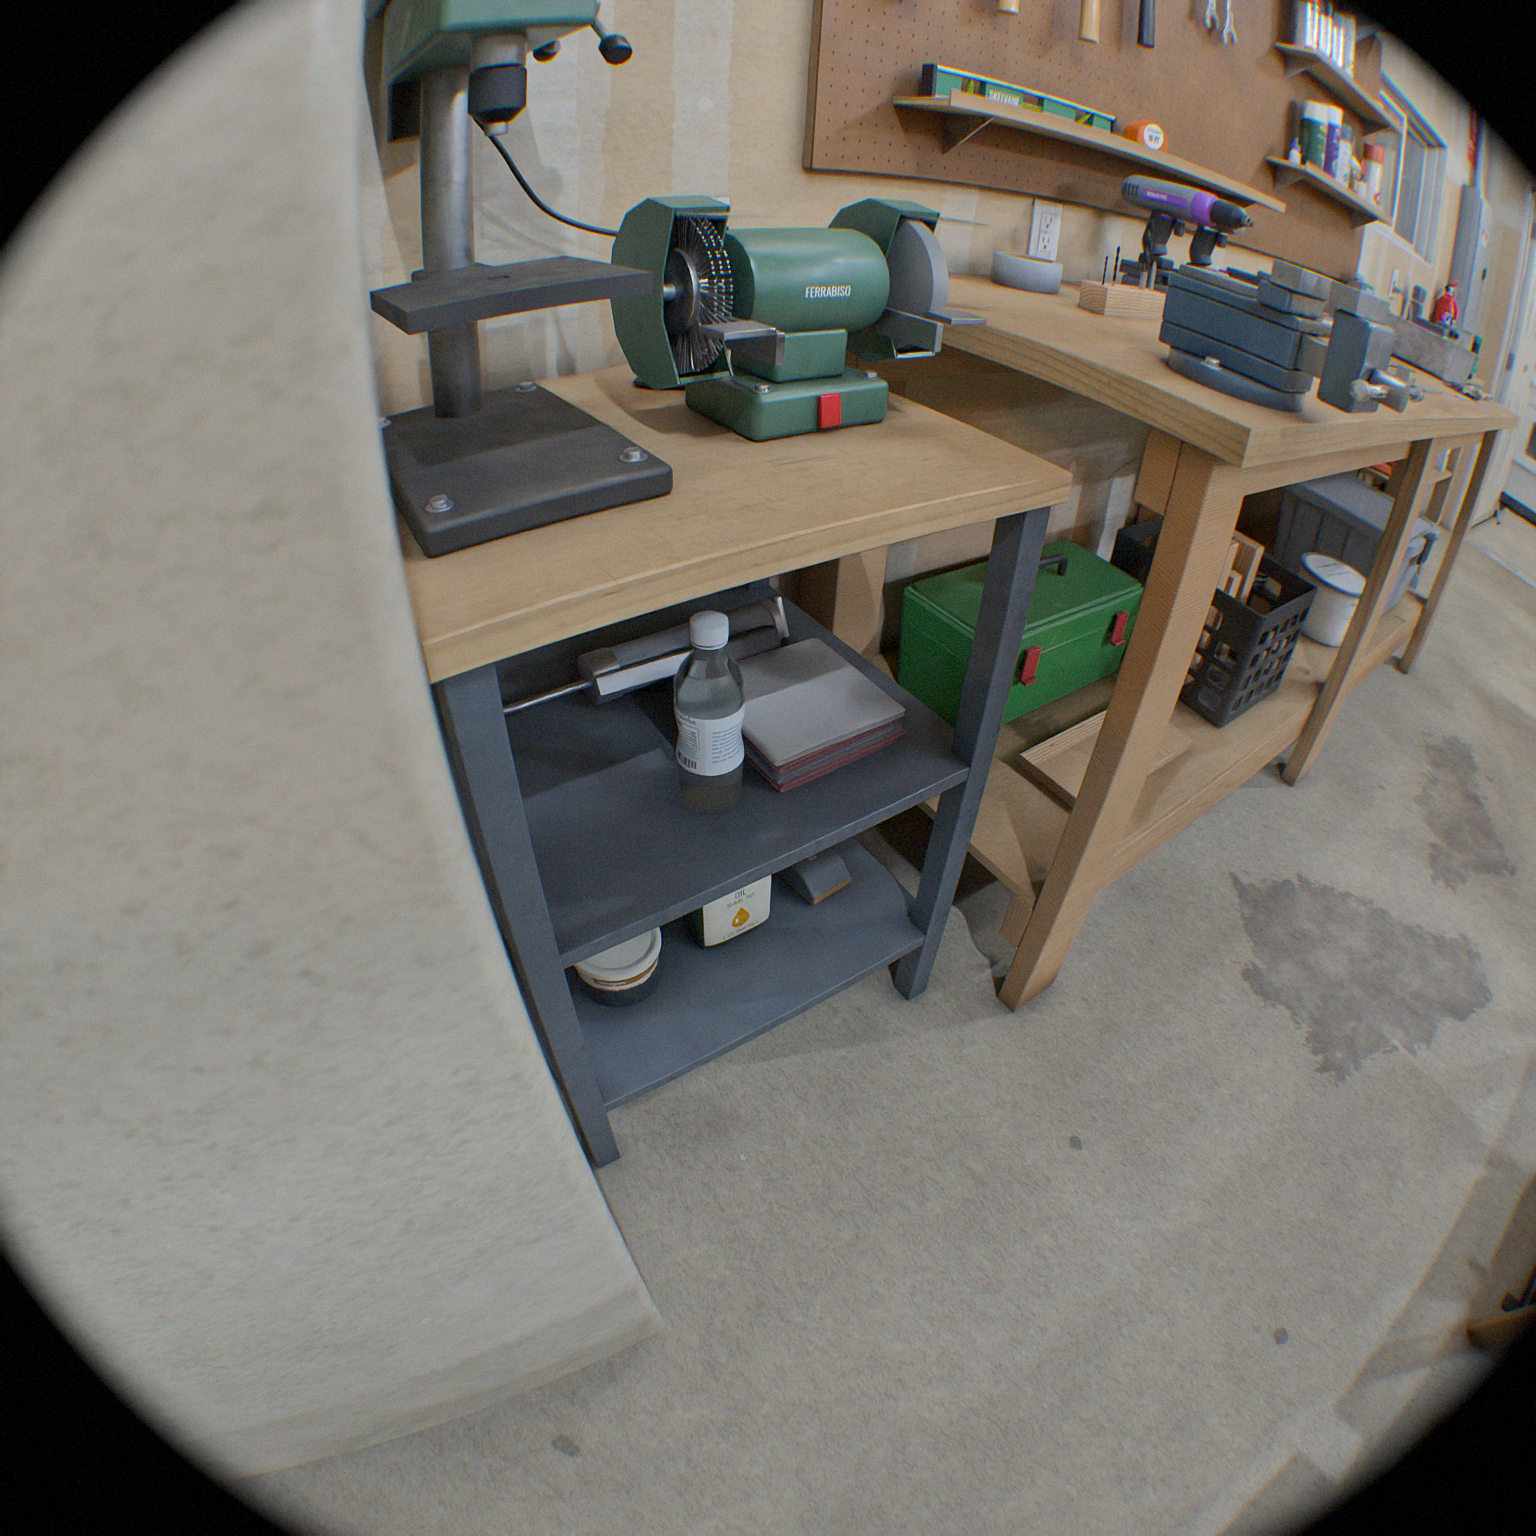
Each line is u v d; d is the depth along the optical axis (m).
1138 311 0.965
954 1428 0.717
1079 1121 1.053
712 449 0.689
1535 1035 1.080
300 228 0.119
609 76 0.668
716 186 0.829
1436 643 2.238
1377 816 1.561
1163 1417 0.697
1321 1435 0.620
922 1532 0.604
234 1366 0.333
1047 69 0.900
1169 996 1.217
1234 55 1.030
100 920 0.169
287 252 0.121
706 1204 0.950
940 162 0.935
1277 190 1.343
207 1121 0.229
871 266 0.666
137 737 0.156
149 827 0.169
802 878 1.132
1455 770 1.708
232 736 0.174
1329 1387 0.677
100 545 0.128
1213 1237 0.895
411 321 0.430
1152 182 0.968
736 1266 0.886
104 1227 0.216
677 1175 0.979
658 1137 1.020
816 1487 0.656
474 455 0.611
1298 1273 0.829
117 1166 0.209
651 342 0.649
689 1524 0.608
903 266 0.704
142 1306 0.253
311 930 0.220
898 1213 0.951
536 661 1.025
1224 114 1.123
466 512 0.526
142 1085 0.203
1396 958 1.258
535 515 0.552
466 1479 0.612
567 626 0.503
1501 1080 1.019
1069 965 1.266
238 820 0.186
